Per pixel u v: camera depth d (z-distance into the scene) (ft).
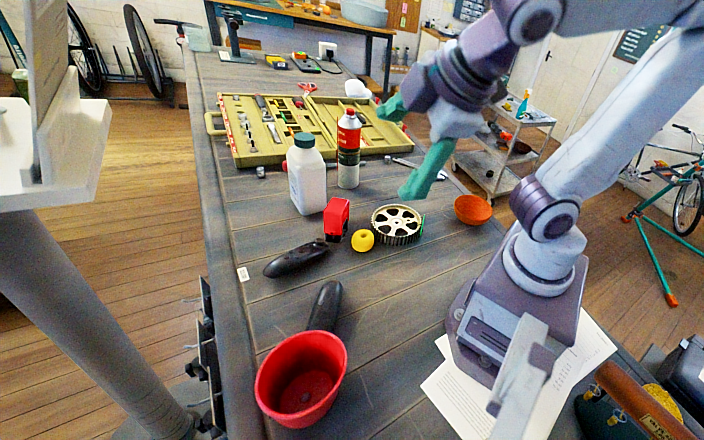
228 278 1.799
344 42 10.912
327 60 5.555
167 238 4.825
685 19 0.911
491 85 0.928
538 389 0.824
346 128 2.420
